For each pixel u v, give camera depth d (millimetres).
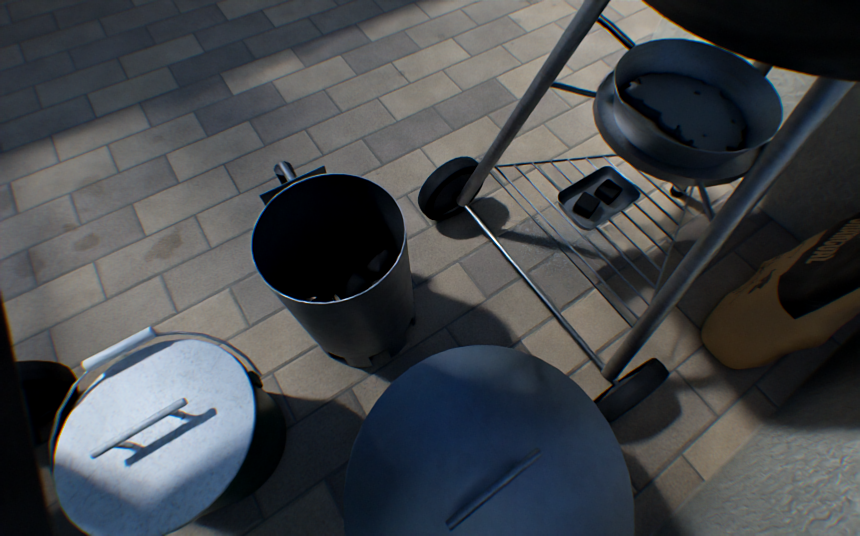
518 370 445
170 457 476
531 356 458
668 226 896
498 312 792
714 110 544
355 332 570
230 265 821
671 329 786
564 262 847
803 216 856
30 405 625
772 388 740
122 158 937
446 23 1206
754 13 244
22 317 759
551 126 1025
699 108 545
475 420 407
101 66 1076
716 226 444
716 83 568
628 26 1226
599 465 403
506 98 1067
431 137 996
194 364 527
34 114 991
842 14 211
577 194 702
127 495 458
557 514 373
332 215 637
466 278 823
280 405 701
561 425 415
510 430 404
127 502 455
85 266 810
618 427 701
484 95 1070
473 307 795
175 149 954
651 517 641
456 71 1110
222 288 797
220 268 817
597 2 461
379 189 558
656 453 684
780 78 769
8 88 1029
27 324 753
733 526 504
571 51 514
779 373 753
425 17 1216
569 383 444
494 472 385
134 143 959
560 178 949
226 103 1028
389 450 403
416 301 797
